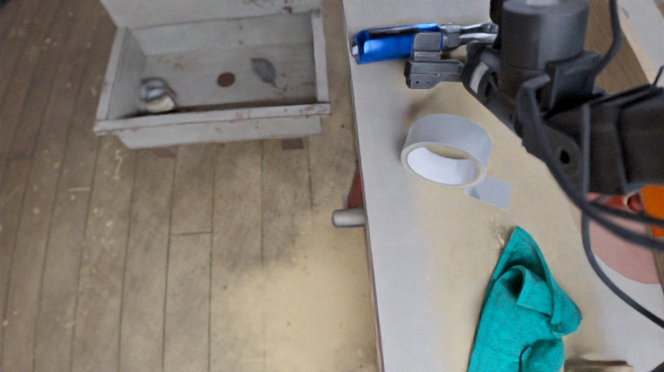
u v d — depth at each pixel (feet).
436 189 1.408
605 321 1.239
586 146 0.729
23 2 5.884
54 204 4.491
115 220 4.415
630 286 1.283
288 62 4.884
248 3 4.293
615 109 0.656
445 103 1.552
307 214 4.472
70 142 4.803
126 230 4.372
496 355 1.172
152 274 4.195
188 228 4.396
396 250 1.327
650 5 1.849
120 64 4.195
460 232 1.349
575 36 0.762
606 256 1.323
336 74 5.212
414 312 1.252
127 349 3.894
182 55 4.925
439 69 1.186
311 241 4.345
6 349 3.823
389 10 1.740
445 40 1.538
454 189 1.409
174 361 3.864
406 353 1.205
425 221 1.367
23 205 4.469
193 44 4.838
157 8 4.188
